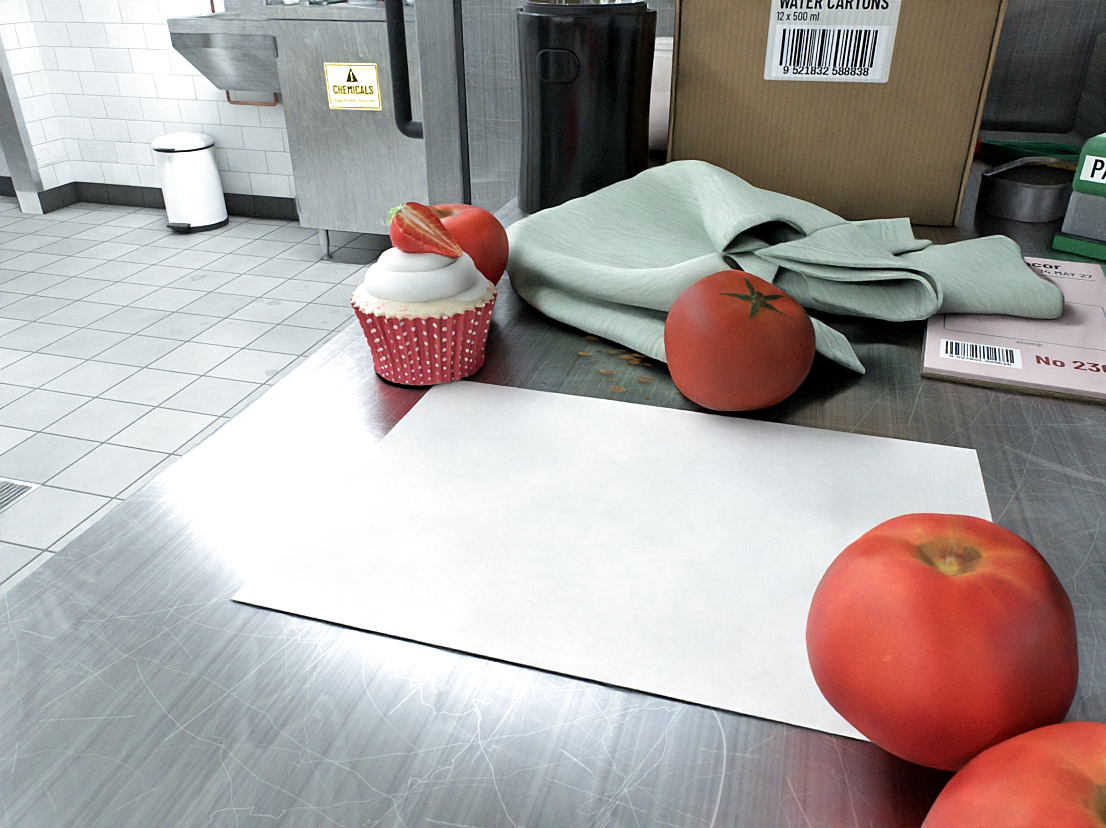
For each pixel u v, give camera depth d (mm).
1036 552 212
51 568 294
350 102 3039
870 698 198
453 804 212
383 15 2854
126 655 258
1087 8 913
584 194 632
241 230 3792
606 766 222
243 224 3873
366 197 3193
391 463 350
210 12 3586
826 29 595
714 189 509
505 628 266
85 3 3728
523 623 268
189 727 234
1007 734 187
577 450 358
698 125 643
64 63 3894
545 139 623
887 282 471
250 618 271
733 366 352
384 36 2898
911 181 627
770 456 353
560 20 579
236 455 358
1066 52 936
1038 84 957
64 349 2687
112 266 3378
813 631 213
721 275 376
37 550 1795
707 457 353
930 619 190
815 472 342
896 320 461
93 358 2627
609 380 417
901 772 220
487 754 225
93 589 284
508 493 331
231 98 3739
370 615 271
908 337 460
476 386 410
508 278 545
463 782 218
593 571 289
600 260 510
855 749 226
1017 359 422
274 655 257
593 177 626
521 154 651
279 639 263
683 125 646
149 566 294
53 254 3513
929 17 577
